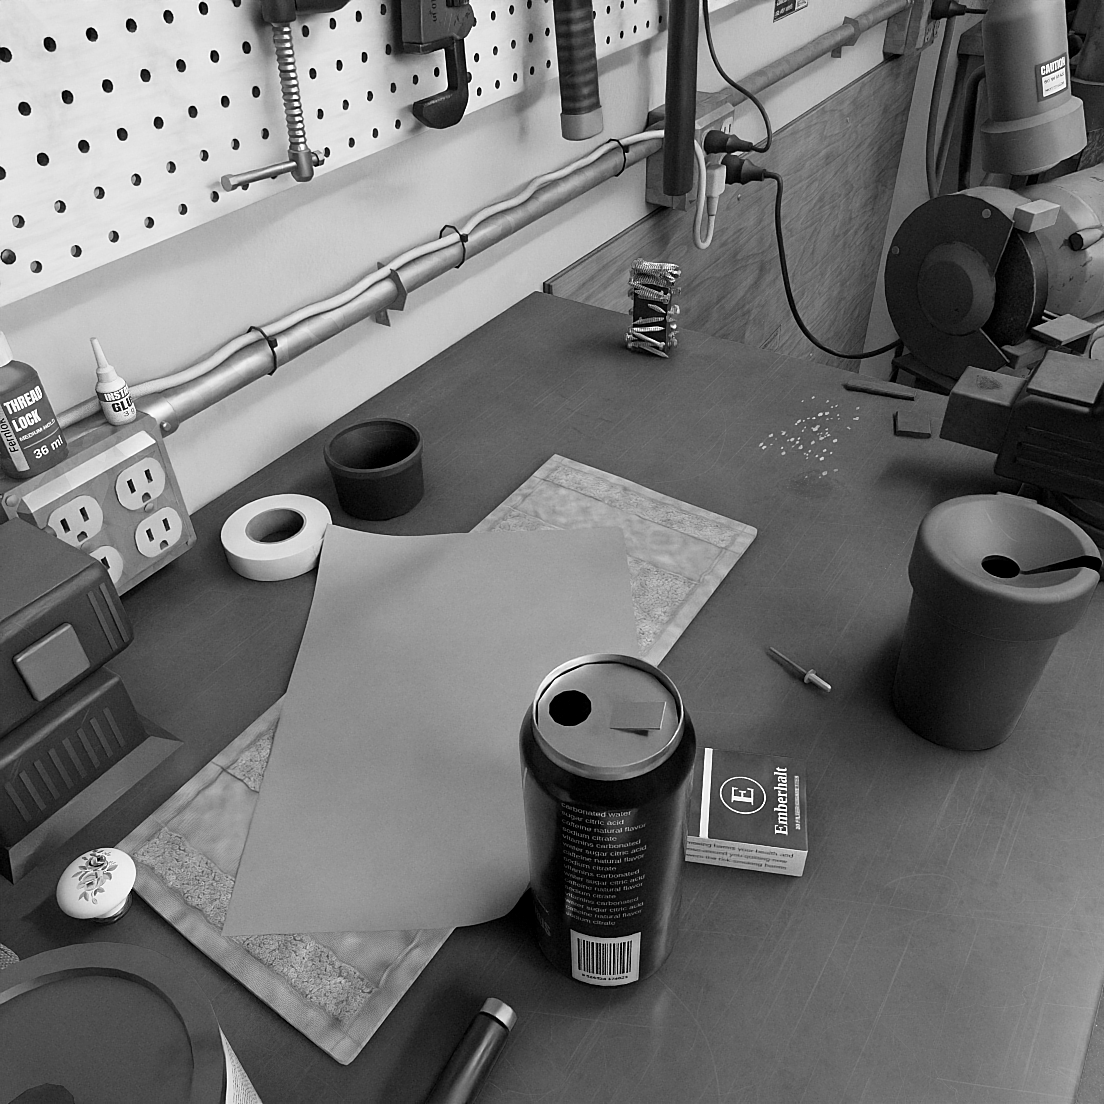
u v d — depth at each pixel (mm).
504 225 866
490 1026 402
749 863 469
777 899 461
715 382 841
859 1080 398
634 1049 410
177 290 645
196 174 601
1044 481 644
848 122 1586
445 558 658
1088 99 1428
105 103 539
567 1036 415
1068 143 905
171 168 590
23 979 311
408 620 612
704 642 595
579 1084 400
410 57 717
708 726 544
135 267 614
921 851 478
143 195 576
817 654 585
